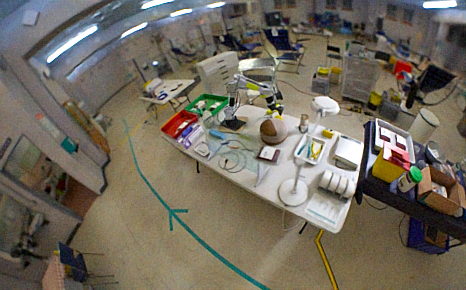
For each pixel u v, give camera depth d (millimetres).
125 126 3823
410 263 648
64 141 1427
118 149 3087
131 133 3369
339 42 5562
